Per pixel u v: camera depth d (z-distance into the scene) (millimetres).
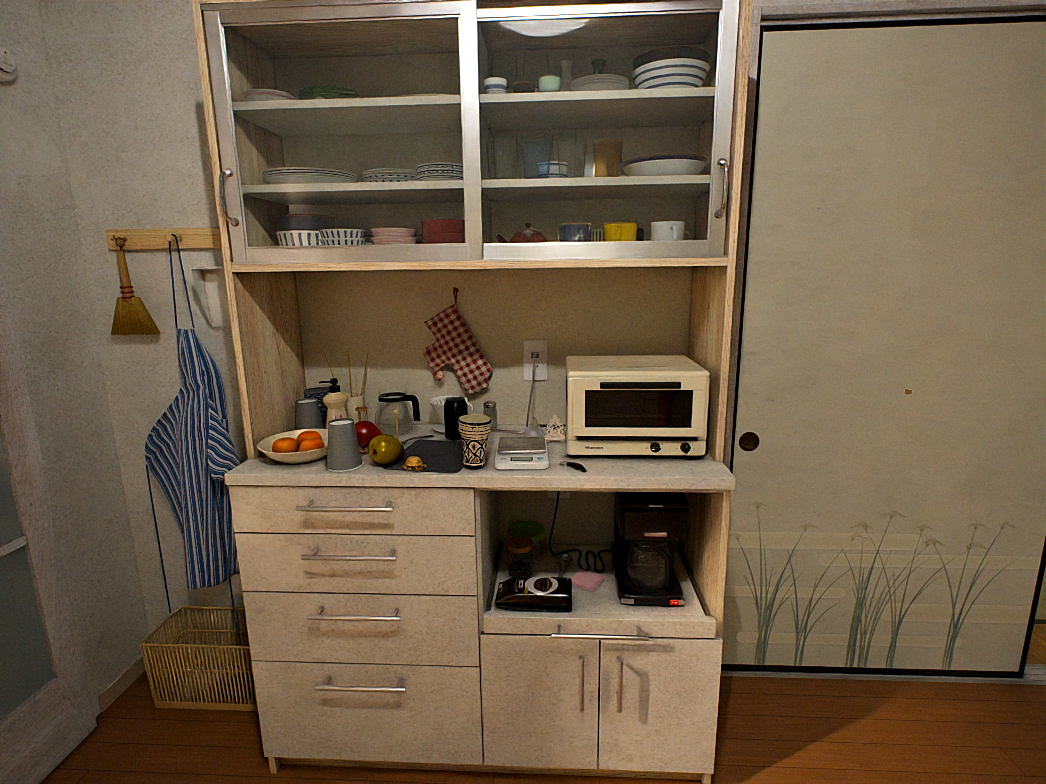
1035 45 1469
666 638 1369
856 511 1766
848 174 1560
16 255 1491
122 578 1856
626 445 1374
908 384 1673
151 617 1963
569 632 1376
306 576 1384
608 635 1328
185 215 1659
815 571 1817
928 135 1528
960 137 1525
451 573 1360
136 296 1719
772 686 1838
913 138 1532
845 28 1484
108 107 1605
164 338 1743
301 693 1458
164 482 1835
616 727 1427
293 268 1323
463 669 1416
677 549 1734
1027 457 1700
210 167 1625
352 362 1707
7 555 1439
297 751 1498
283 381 1585
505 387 1697
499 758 1467
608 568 1626
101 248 1694
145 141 1620
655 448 1354
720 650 1364
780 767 1541
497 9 1207
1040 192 1543
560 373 1679
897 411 1692
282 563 1380
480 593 1389
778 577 1829
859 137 1538
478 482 1297
